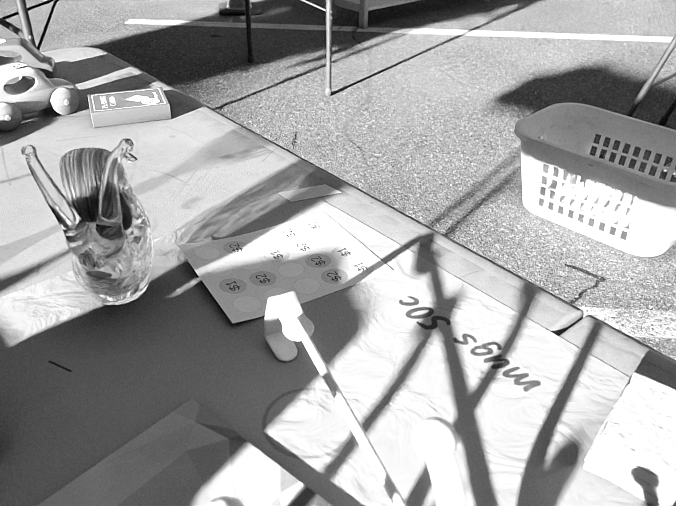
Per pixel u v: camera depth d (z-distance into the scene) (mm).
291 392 428
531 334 482
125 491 359
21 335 470
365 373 444
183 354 457
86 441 392
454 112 2851
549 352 466
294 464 381
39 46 2182
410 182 2292
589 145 2217
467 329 485
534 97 3026
